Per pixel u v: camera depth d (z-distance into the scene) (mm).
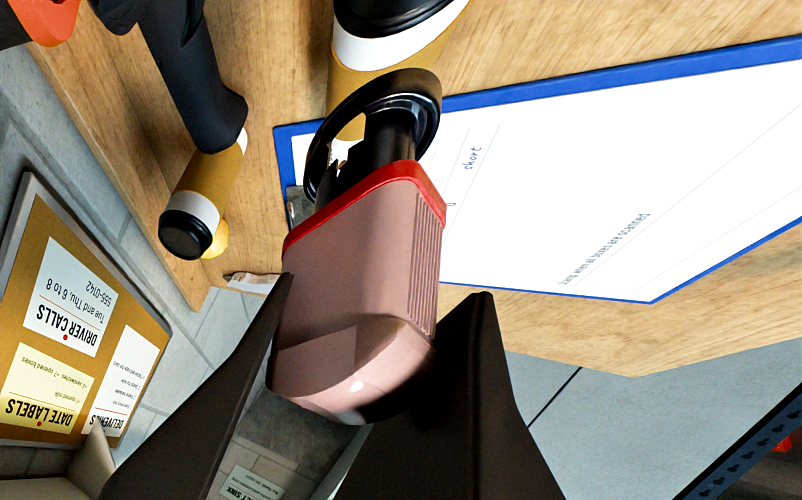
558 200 225
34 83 263
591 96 173
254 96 257
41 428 466
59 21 108
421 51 152
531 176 219
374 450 79
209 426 63
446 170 240
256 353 66
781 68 140
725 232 200
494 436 51
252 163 319
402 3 134
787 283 214
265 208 369
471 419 53
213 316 770
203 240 309
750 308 239
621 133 180
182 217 296
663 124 170
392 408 69
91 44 263
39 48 239
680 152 177
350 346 60
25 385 400
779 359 679
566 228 240
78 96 276
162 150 357
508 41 171
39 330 373
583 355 360
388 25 141
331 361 63
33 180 285
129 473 63
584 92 173
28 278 329
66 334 408
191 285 581
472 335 58
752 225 192
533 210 239
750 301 234
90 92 281
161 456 63
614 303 284
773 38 137
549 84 176
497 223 260
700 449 730
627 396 787
